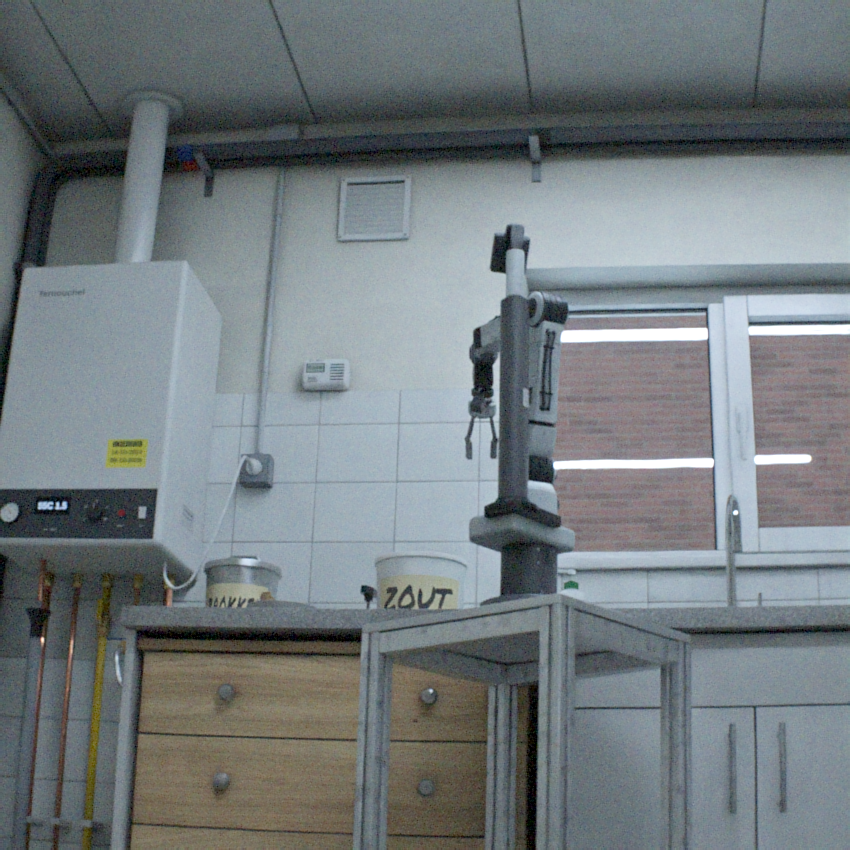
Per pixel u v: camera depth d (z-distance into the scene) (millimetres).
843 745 2555
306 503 3512
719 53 3499
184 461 3364
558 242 3667
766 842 2513
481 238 3701
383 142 3721
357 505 3492
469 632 2273
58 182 3898
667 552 3472
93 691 3337
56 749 3375
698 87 3649
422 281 3680
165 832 2692
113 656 3241
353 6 3380
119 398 3302
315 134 3884
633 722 2627
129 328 3363
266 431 3593
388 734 2369
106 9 3398
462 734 2685
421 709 2713
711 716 2610
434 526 3446
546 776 2092
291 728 2733
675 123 3718
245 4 3379
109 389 3314
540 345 2527
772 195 3633
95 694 3328
